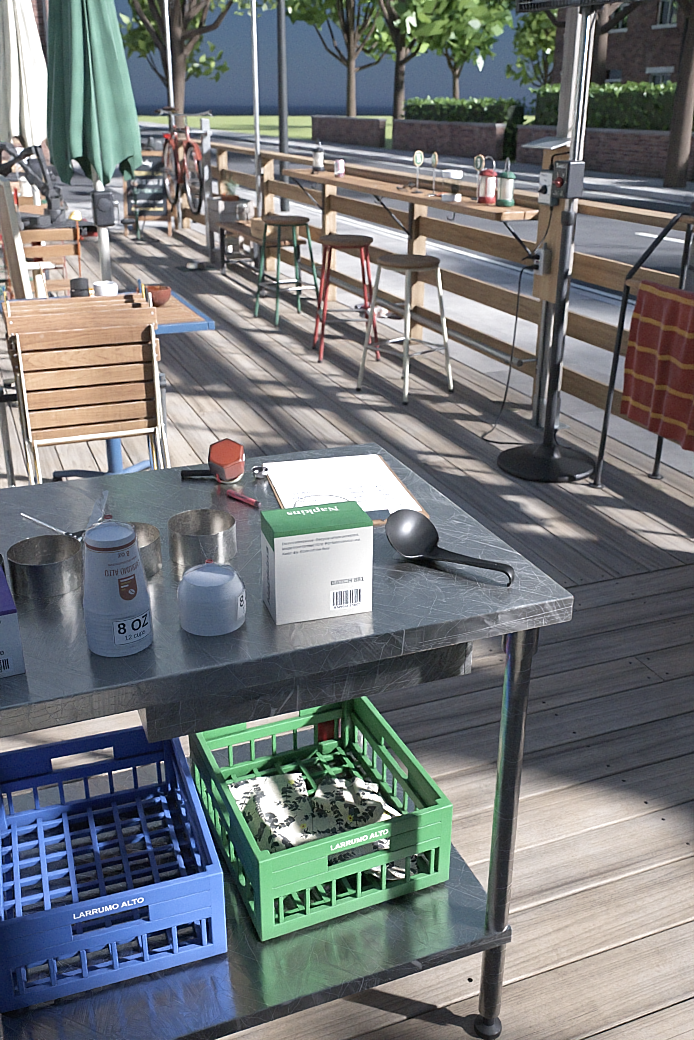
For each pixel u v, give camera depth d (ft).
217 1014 4.733
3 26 21.586
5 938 4.544
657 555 11.394
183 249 34.475
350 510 4.179
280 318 23.668
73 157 14.140
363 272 20.067
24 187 28.440
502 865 5.032
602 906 6.424
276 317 22.688
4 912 5.319
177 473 5.794
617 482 13.580
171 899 4.793
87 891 5.462
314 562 4.062
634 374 12.419
